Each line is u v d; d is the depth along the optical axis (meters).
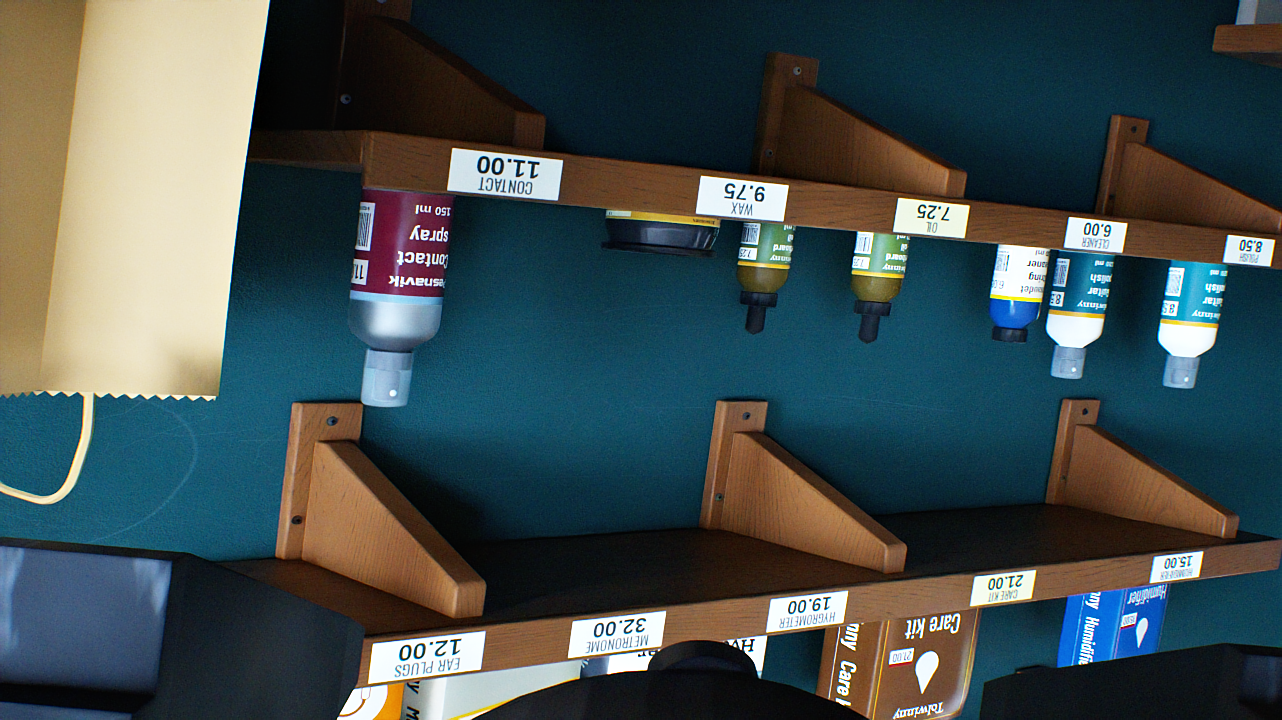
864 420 1.285
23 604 0.171
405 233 0.842
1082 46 1.370
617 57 1.071
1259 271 1.606
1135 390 1.510
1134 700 0.193
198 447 0.935
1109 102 1.407
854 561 1.094
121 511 0.913
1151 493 1.381
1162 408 1.543
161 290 0.575
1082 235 1.112
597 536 1.124
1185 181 1.364
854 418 1.277
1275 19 1.505
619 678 0.145
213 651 0.187
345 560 0.938
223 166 0.576
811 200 0.946
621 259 1.103
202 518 0.945
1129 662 0.195
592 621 0.899
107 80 0.553
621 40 1.070
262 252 0.938
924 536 1.230
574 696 0.141
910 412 1.317
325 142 0.790
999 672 1.457
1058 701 0.213
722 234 1.156
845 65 1.202
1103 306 1.316
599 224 1.086
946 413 1.346
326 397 0.981
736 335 1.182
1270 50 1.441
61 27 0.537
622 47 1.072
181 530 0.938
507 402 1.065
